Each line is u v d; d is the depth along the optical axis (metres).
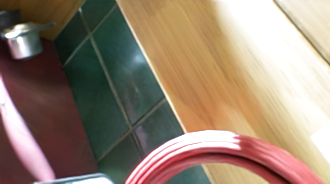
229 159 0.124
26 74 0.580
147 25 0.193
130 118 0.538
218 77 0.159
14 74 0.560
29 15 0.629
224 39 0.161
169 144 0.141
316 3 0.138
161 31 0.186
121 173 0.529
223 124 0.154
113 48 0.590
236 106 0.151
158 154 0.143
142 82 0.536
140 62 0.546
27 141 0.492
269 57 0.146
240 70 0.153
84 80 0.622
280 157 0.113
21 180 0.445
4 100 0.511
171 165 0.139
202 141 0.130
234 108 0.152
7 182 0.429
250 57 0.151
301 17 0.141
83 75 0.626
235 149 0.121
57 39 0.697
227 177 0.148
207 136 0.131
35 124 0.523
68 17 0.668
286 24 0.144
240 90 0.151
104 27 0.614
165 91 0.177
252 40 0.152
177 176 0.467
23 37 0.551
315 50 0.136
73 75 0.644
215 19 0.166
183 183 0.459
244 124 0.148
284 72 0.141
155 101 0.513
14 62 0.579
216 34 0.164
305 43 0.138
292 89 0.138
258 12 0.153
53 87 0.607
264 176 0.115
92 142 0.580
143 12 0.196
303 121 0.133
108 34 0.604
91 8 0.648
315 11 0.138
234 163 0.123
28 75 0.582
